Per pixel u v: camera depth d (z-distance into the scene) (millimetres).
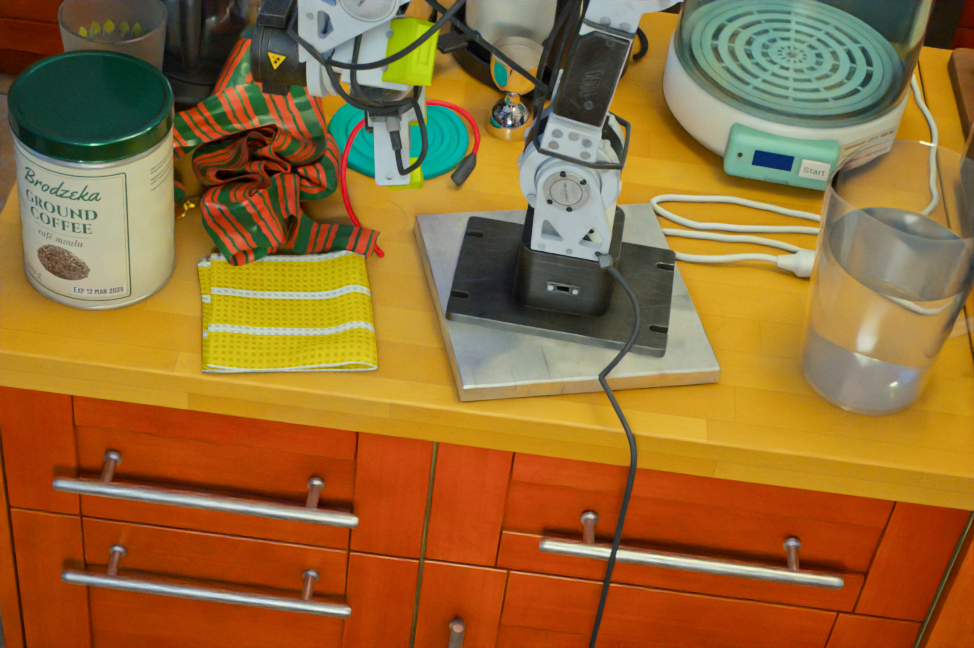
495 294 1429
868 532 1453
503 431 1377
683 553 1482
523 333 1411
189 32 1494
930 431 1401
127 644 1637
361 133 1607
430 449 1419
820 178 1583
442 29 1757
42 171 1321
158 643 1632
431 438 1388
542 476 1430
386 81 1297
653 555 1427
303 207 1528
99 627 1623
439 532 1485
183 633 1619
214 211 1473
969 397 1435
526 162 1343
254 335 1395
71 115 1318
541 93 1677
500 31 1663
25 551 1546
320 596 1567
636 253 1486
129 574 1567
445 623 1567
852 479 1382
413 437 1389
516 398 1381
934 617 1500
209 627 1609
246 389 1368
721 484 1419
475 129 1537
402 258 1491
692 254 1535
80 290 1392
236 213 1477
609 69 1272
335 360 1378
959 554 1452
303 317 1416
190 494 1426
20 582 1576
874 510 1425
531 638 1583
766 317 1483
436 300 1439
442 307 1425
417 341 1417
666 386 1408
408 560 1514
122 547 1528
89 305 1403
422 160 1337
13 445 1455
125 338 1386
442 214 1513
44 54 3143
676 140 1658
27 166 1330
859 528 1451
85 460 1471
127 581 1502
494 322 1407
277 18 1311
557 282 1400
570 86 1287
